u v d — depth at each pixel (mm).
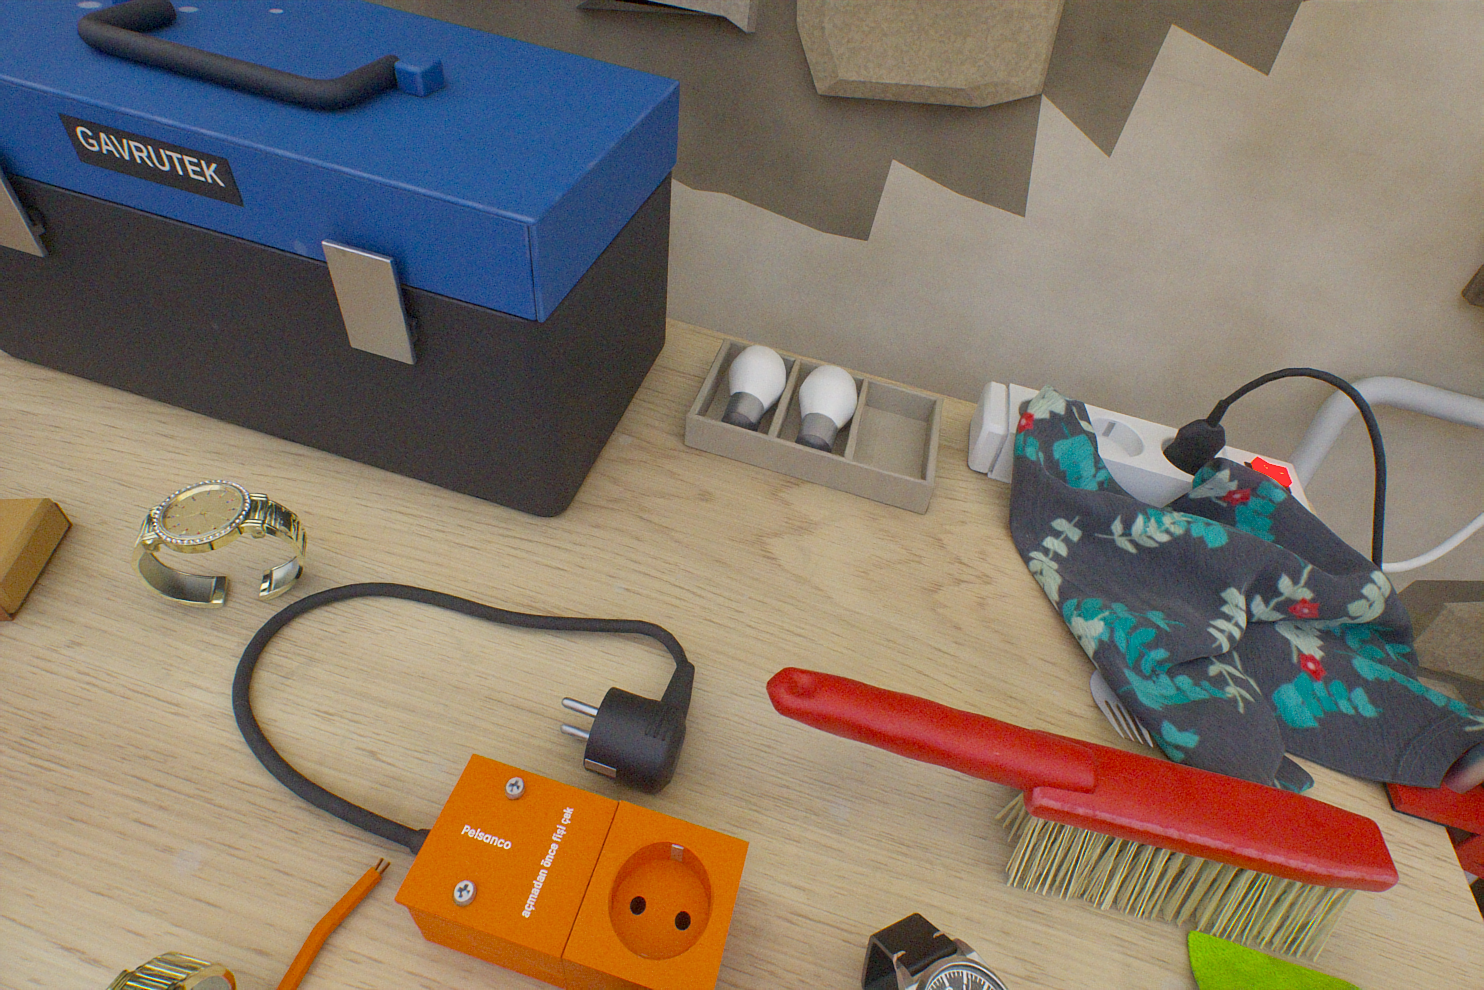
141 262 399
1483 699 819
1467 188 520
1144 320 633
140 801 318
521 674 384
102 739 333
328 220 352
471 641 392
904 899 336
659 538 459
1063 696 422
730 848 299
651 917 294
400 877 313
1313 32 492
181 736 339
